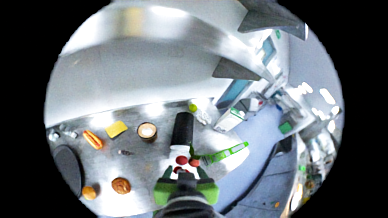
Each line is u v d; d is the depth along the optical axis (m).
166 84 0.401
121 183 0.176
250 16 0.137
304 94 2.776
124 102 0.355
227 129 0.503
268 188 0.620
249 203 0.519
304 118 2.065
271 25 0.106
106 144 0.264
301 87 2.441
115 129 0.313
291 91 4.427
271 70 1.419
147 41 0.187
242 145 0.378
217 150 0.447
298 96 3.939
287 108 4.729
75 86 0.124
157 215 0.328
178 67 0.345
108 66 0.180
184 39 0.057
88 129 0.248
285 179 0.532
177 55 0.289
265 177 0.940
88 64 0.118
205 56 0.343
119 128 0.331
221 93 0.719
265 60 1.110
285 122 2.575
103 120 0.325
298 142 1.014
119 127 0.335
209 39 0.064
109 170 0.197
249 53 0.097
